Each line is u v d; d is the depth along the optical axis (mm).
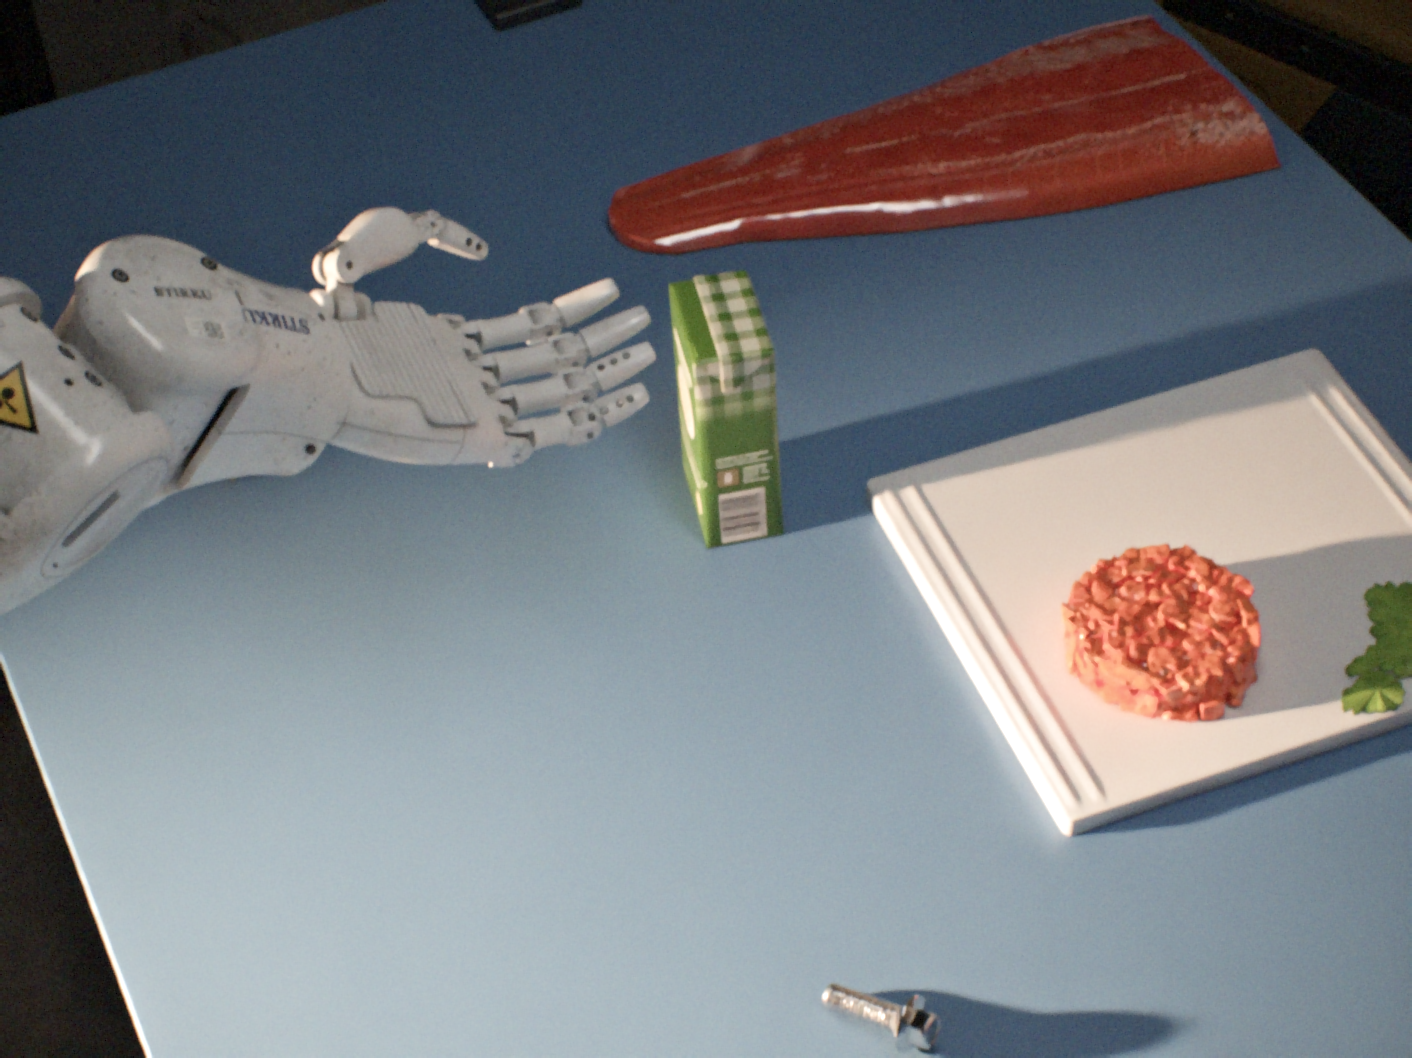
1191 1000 1136
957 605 1287
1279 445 1354
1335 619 1269
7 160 1606
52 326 1494
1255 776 1219
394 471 1395
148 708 1287
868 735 1250
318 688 1290
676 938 1173
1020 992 1143
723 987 1154
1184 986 1141
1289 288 1458
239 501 1385
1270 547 1304
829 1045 1130
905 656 1283
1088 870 1187
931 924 1171
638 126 1596
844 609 1307
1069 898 1177
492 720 1269
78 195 1578
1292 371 1392
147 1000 1166
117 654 1313
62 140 1618
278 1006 1159
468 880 1202
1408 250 1475
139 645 1317
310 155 1593
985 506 1335
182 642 1316
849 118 1570
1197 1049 1118
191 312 1048
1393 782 1213
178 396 1045
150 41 3129
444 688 1285
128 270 1044
